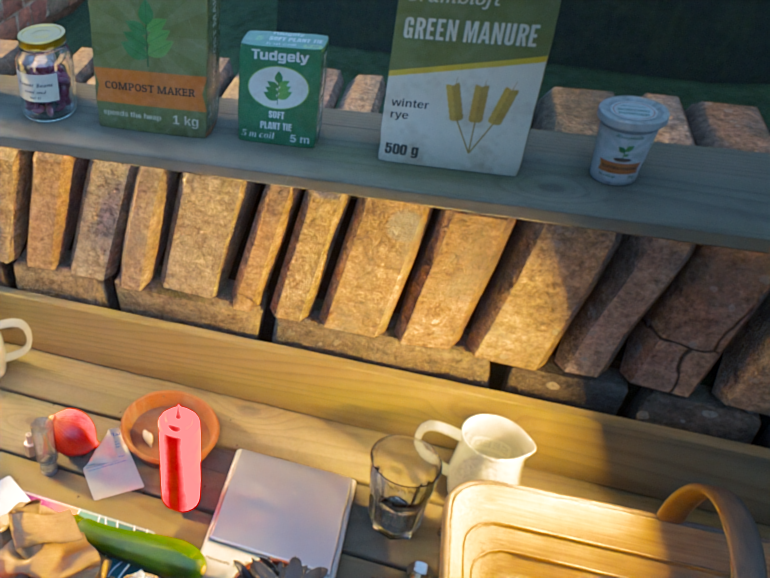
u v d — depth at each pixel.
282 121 0.972
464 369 1.227
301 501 1.192
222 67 1.461
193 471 1.181
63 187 1.351
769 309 1.045
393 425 1.279
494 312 1.150
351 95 1.338
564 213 0.842
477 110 0.866
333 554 1.123
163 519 1.222
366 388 1.259
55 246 1.428
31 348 1.533
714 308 1.035
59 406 1.416
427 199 0.893
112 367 1.467
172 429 1.142
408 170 0.923
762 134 1.123
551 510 1.038
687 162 0.879
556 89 1.283
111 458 1.316
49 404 1.422
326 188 0.935
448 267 1.136
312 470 1.231
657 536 1.000
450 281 1.150
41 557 1.100
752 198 0.822
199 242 1.295
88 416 1.319
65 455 1.333
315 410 1.328
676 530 0.991
